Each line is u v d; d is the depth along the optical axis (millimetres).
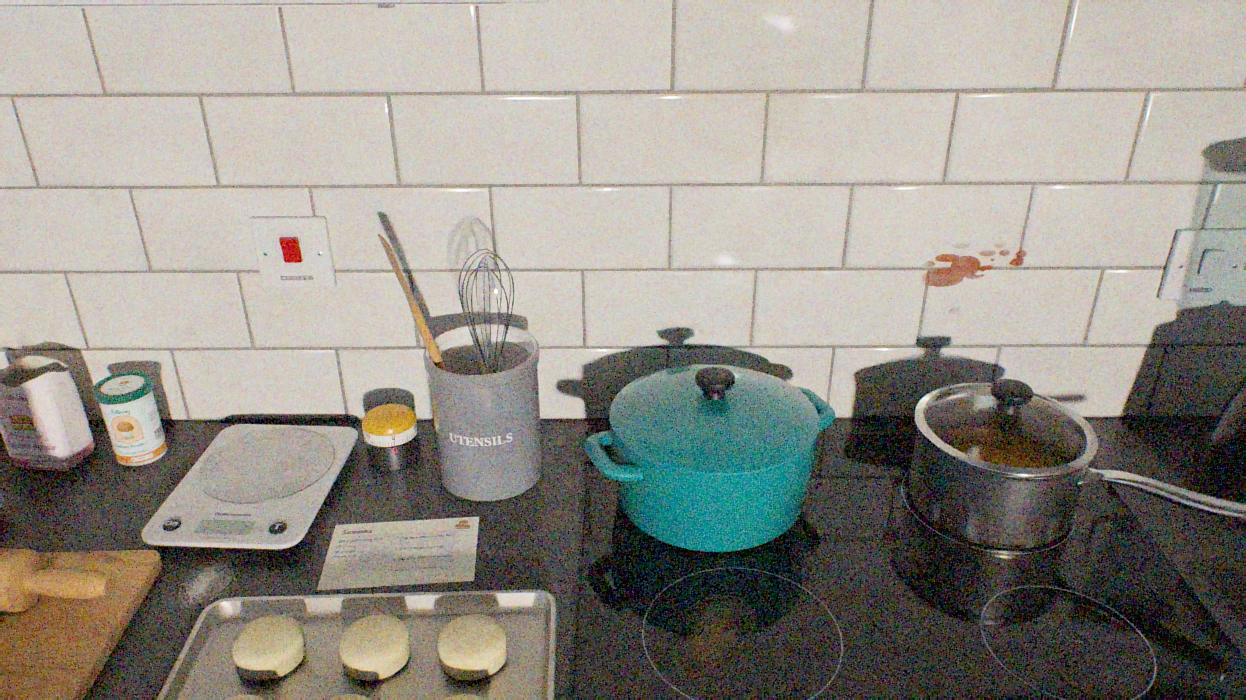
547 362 1155
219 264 1096
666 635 856
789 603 892
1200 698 789
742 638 852
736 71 992
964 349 1147
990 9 963
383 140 1028
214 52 984
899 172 1042
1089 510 1015
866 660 828
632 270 1100
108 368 1161
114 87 1001
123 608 874
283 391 1176
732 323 1130
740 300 1116
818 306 1119
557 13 966
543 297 1115
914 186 1051
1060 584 913
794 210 1063
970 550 958
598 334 1137
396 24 971
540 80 997
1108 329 1132
